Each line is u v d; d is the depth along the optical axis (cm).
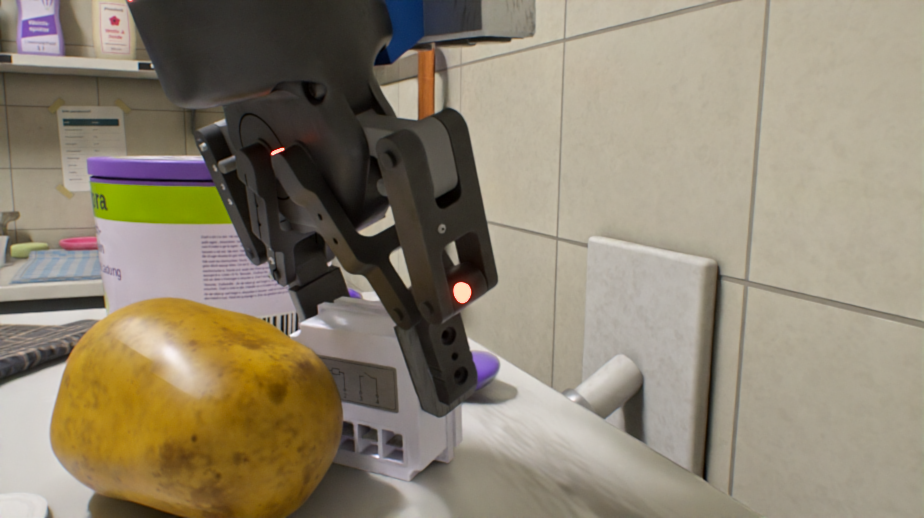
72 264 158.5
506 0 23.9
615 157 49.9
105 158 38.3
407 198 19.9
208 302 38.0
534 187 60.6
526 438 30.7
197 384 21.5
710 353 41.8
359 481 26.5
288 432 21.8
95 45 169.2
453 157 20.4
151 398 21.6
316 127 21.9
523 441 30.3
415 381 25.0
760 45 37.8
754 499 39.6
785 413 37.4
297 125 22.7
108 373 22.6
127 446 21.5
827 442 35.1
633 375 45.9
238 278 38.2
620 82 49.0
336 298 30.4
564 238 56.5
